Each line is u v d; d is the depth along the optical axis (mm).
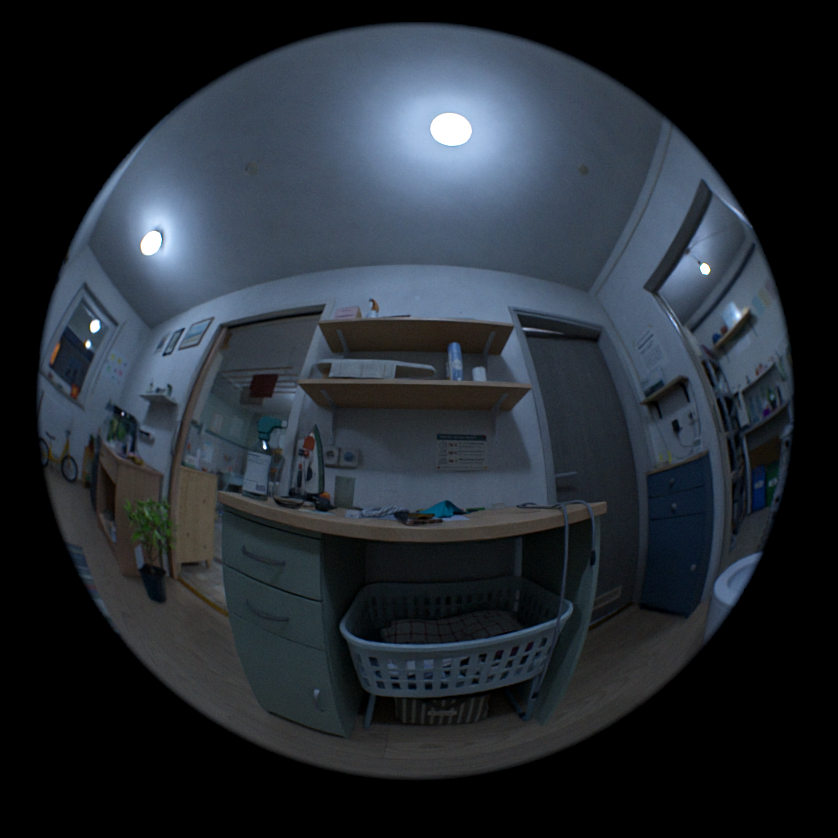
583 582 302
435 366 1031
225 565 289
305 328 2037
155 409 927
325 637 248
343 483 802
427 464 838
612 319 1179
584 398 1106
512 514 474
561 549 436
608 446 961
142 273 725
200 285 1243
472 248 1269
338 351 1066
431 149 642
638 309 888
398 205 997
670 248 437
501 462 836
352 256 1343
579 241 1012
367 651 236
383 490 794
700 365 502
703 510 260
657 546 473
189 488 931
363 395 826
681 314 1121
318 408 940
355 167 732
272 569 305
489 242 1206
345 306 1228
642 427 862
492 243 1210
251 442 4167
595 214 767
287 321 1342
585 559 330
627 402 994
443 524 386
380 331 936
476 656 229
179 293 1213
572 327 1235
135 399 970
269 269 1328
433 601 555
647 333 847
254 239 1042
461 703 171
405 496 785
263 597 269
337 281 1356
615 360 1097
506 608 562
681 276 755
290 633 234
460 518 478
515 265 1347
